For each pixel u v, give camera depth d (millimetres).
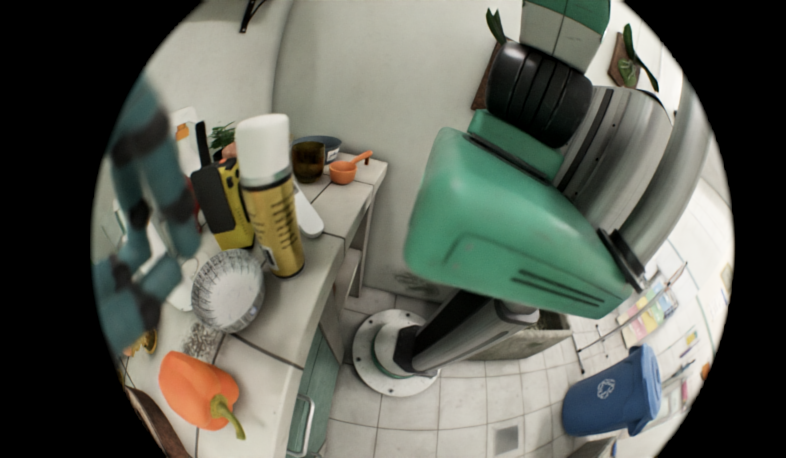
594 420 377
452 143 140
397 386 704
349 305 983
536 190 120
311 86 386
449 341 453
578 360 1014
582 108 93
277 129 96
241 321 117
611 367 573
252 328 145
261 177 109
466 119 458
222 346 112
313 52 300
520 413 688
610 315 1628
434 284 1026
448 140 154
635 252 82
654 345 743
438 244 98
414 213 113
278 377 124
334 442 448
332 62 337
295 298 193
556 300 115
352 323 914
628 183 105
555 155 169
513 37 236
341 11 202
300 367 161
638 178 93
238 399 84
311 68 340
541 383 849
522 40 89
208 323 102
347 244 317
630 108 64
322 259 245
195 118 113
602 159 133
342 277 633
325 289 234
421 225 98
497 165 130
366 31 270
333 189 375
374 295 1078
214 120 213
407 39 294
